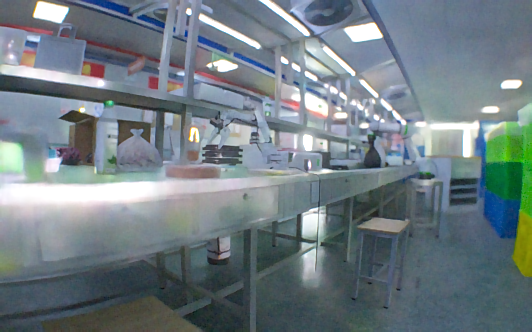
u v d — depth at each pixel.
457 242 2.256
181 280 1.318
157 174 0.803
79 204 0.397
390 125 2.720
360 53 5.410
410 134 2.712
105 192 0.435
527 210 1.416
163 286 1.442
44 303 0.981
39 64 0.769
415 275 1.640
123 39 4.678
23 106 3.554
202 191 0.629
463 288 1.327
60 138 4.203
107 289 1.321
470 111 9.973
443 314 1.094
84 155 1.482
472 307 1.086
